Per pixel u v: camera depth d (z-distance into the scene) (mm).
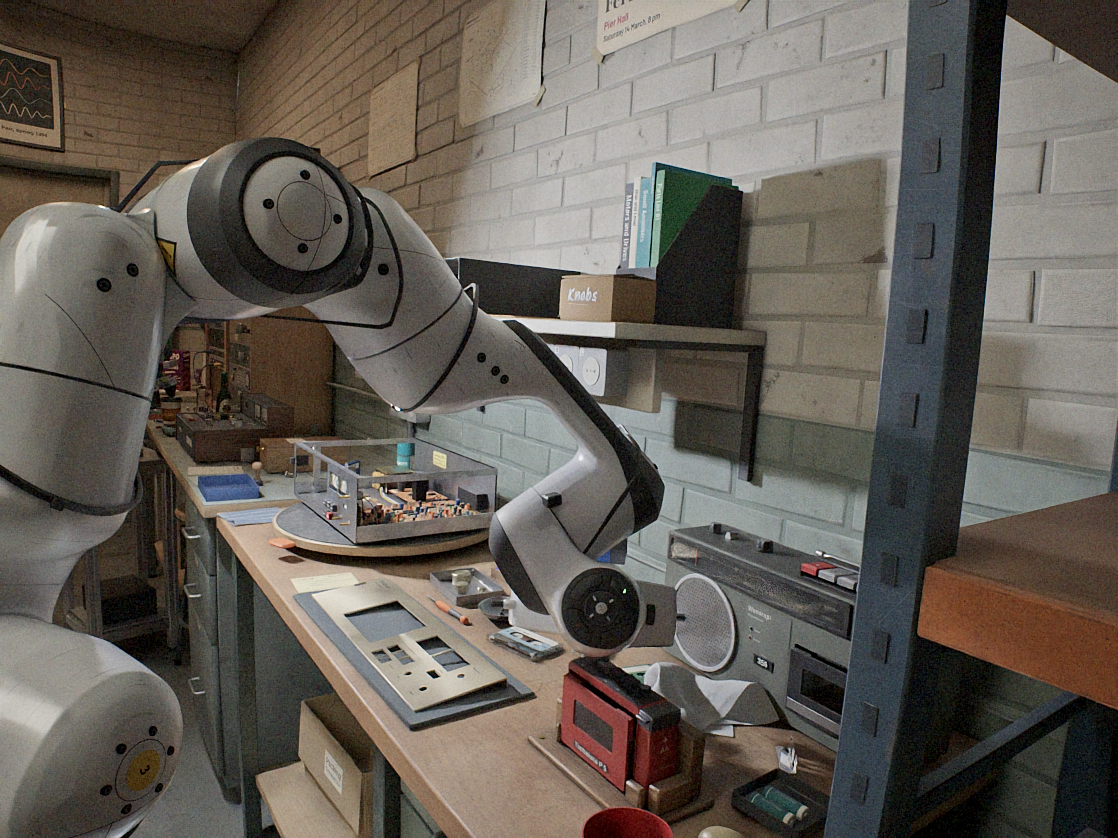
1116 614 369
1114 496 697
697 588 1046
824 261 1095
